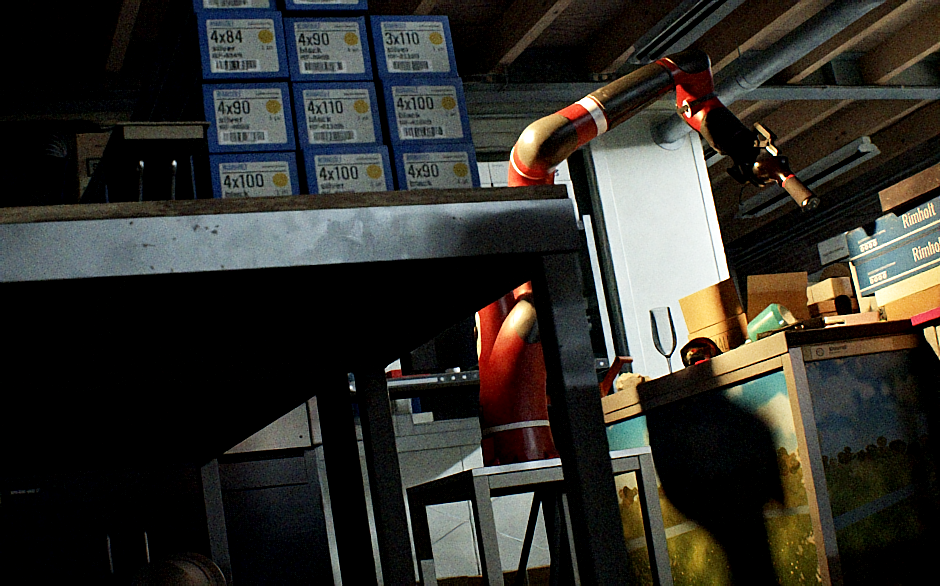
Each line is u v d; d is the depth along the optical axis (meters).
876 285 2.709
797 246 10.496
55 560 3.924
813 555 2.402
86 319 1.360
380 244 1.173
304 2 1.323
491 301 1.431
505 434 2.635
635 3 6.201
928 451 2.495
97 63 5.949
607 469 1.176
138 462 2.784
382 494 1.729
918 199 2.570
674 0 5.865
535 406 2.655
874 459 2.452
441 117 1.335
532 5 5.861
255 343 1.756
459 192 1.213
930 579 2.411
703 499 2.779
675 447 2.886
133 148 1.211
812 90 7.179
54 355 1.663
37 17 5.506
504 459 2.622
